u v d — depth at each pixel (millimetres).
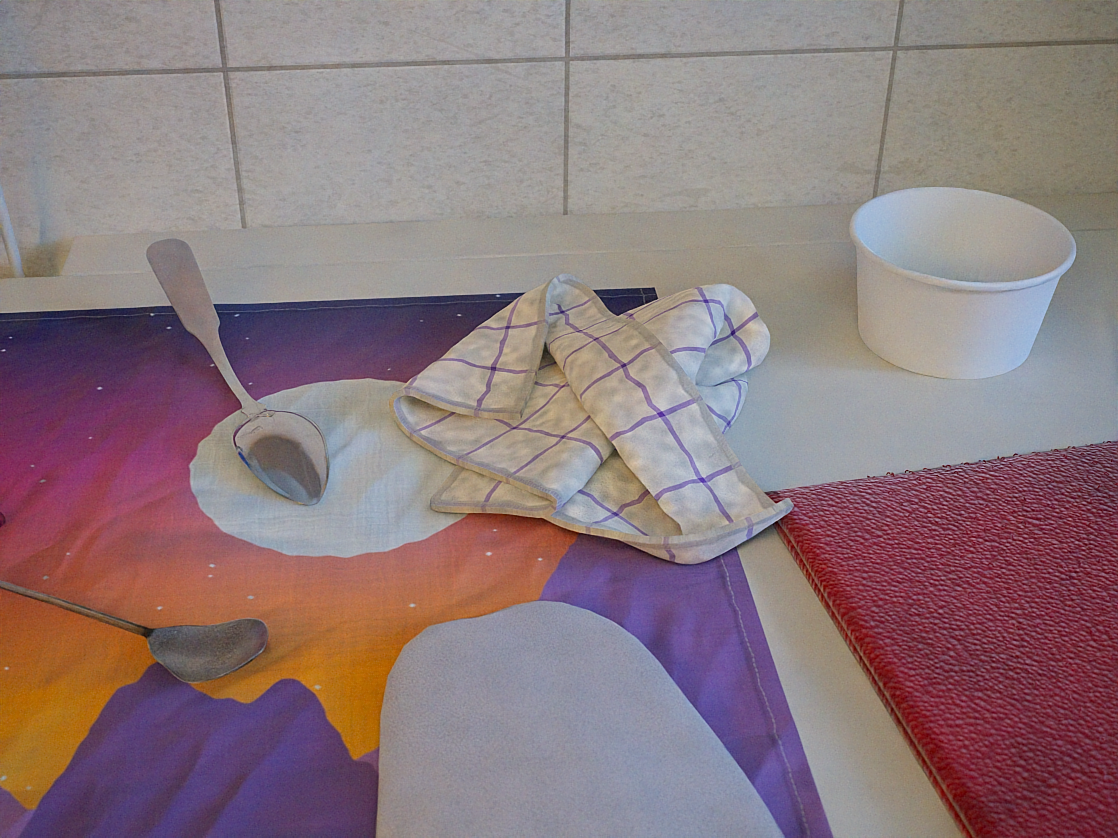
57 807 512
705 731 531
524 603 593
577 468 648
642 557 631
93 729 544
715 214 917
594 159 900
